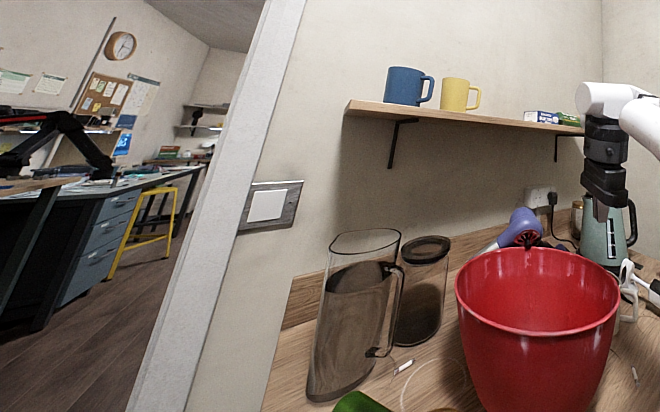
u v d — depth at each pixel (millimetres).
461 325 318
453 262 664
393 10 651
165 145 3219
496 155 823
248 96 443
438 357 399
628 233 1146
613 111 426
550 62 1095
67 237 1424
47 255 1380
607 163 435
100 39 2065
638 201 1138
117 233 1680
